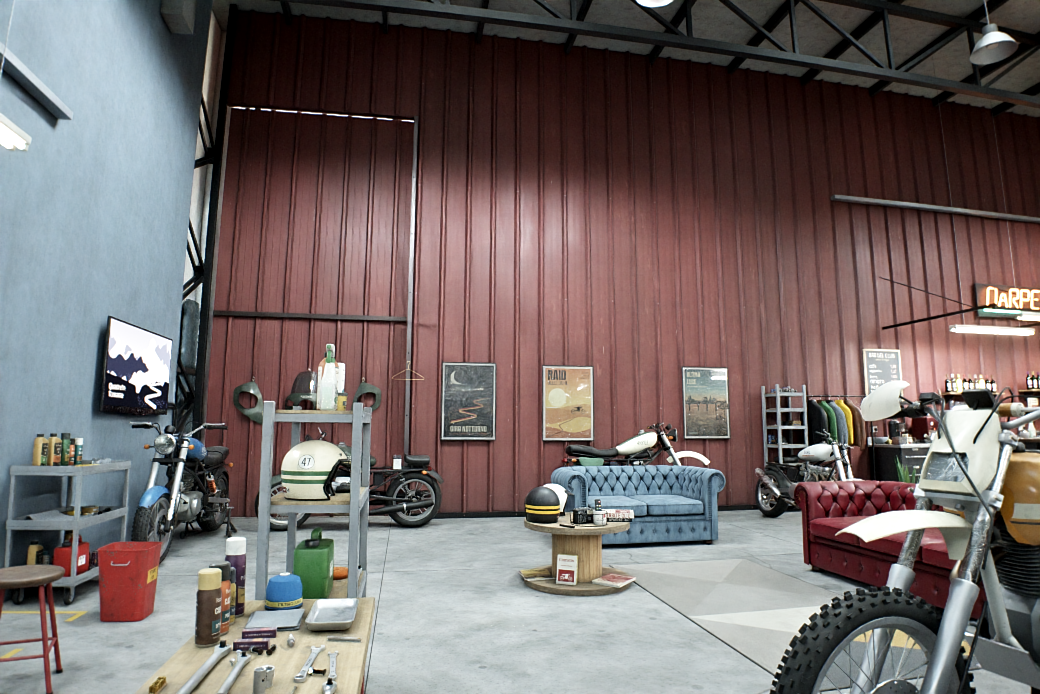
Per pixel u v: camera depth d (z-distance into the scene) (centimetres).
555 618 358.5
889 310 918.4
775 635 322.9
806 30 828.7
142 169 545.0
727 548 565.0
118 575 335.5
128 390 513.5
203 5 677.0
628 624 346.9
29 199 377.9
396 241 805.8
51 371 410.7
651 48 880.8
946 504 172.8
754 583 434.0
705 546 575.8
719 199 887.6
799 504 484.8
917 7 769.8
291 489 222.1
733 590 416.0
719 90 913.2
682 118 894.3
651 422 822.9
